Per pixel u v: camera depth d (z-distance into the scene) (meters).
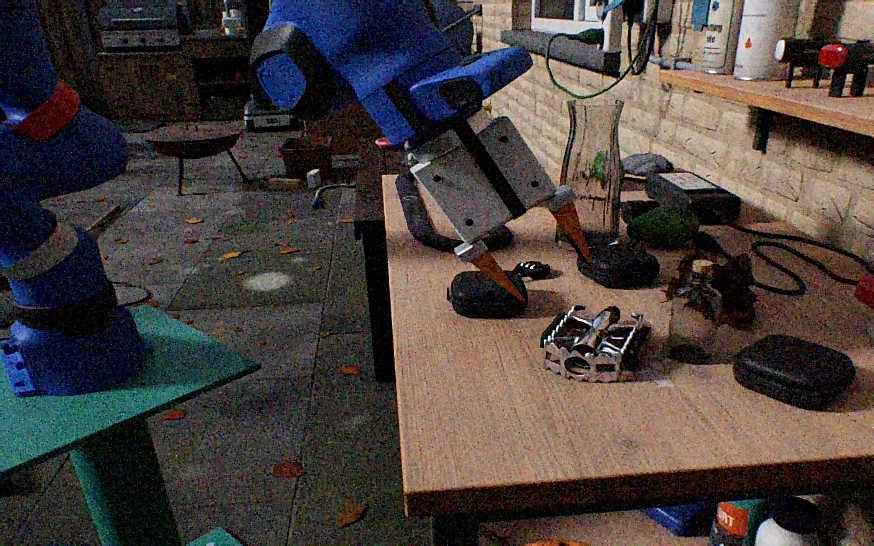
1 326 2.546
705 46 1.010
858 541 0.914
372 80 0.513
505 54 0.496
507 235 0.912
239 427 1.917
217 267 3.104
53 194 0.848
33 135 0.799
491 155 0.552
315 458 1.779
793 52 0.805
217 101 7.185
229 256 3.233
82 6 7.125
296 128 6.536
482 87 0.482
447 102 0.501
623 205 0.983
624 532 1.051
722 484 0.482
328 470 1.732
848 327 0.668
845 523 0.940
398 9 0.496
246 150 5.645
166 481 1.704
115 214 3.948
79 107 0.833
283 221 3.753
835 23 0.887
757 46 0.892
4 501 1.647
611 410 0.542
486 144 0.549
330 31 0.502
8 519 1.589
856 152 0.866
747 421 0.524
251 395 2.074
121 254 3.296
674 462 0.479
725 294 0.683
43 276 0.852
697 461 0.480
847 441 0.498
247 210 3.967
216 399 2.057
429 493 0.459
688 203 0.965
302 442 1.846
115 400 0.899
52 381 0.908
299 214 3.869
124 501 1.026
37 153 0.802
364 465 1.748
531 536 1.048
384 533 1.522
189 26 7.269
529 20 2.948
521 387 0.577
